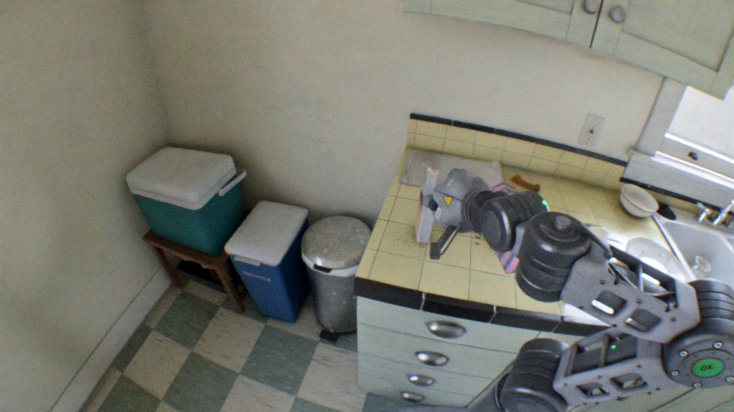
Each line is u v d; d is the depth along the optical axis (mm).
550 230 276
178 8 942
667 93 696
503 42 807
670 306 205
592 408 865
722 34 364
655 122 766
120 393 1008
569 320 543
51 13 604
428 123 1028
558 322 545
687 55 425
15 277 654
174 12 956
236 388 1166
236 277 1512
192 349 1279
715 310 183
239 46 1011
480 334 667
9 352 604
